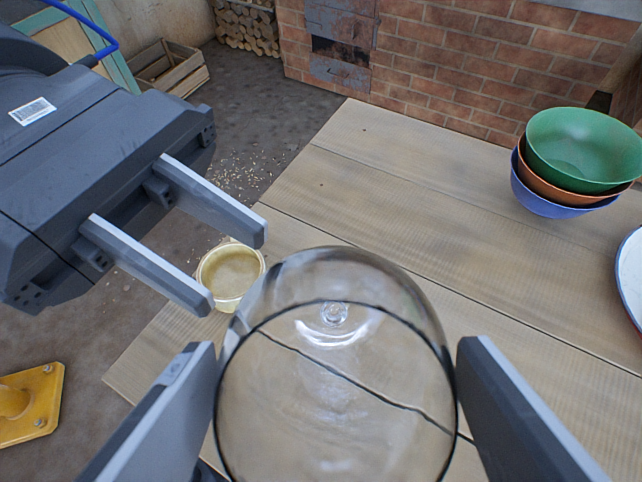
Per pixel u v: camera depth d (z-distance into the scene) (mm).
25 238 125
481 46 1507
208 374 105
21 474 1056
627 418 401
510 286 497
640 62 1792
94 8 1388
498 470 79
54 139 149
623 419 401
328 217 575
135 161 154
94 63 218
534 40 1393
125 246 143
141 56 2064
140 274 148
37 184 136
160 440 77
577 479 58
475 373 92
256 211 586
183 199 173
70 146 146
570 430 396
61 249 143
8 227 126
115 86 169
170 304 495
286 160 1785
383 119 713
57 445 1096
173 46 2142
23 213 129
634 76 1783
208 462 388
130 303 1362
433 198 592
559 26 1319
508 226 555
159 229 1560
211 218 173
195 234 1539
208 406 105
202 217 179
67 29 1344
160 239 1529
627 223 554
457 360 106
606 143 491
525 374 431
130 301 1367
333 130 698
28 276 135
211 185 164
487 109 1699
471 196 593
